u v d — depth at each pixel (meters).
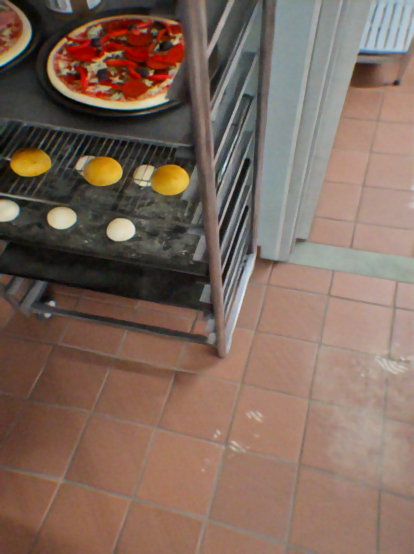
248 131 1.197
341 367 1.635
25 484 1.504
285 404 1.580
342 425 1.538
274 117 1.233
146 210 1.219
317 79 1.111
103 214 1.219
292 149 1.317
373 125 2.229
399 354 1.650
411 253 1.858
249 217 1.650
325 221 1.961
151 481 1.484
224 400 1.596
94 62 0.815
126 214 0.933
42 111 0.784
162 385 1.633
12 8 0.906
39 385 1.660
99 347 1.720
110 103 0.767
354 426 1.536
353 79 2.398
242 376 1.636
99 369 1.676
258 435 1.534
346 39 1.149
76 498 1.474
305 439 1.522
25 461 1.537
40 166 0.985
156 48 0.821
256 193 1.402
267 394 1.599
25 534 1.439
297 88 1.143
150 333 1.597
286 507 1.433
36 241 1.184
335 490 1.448
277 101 1.188
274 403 1.583
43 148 1.353
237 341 1.702
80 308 1.808
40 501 1.478
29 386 1.660
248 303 1.780
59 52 0.838
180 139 0.736
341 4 0.994
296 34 1.031
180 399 1.605
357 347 1.669
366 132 2.209
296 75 1.113
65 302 1.825
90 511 1.455
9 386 1.665
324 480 1.462
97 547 1.410
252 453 1.510
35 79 0.825
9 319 1.801
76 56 0.821
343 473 1.470
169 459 1.512
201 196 0.789
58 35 0.867
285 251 1.793
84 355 1.707
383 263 1.840
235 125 1.047
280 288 1.807
